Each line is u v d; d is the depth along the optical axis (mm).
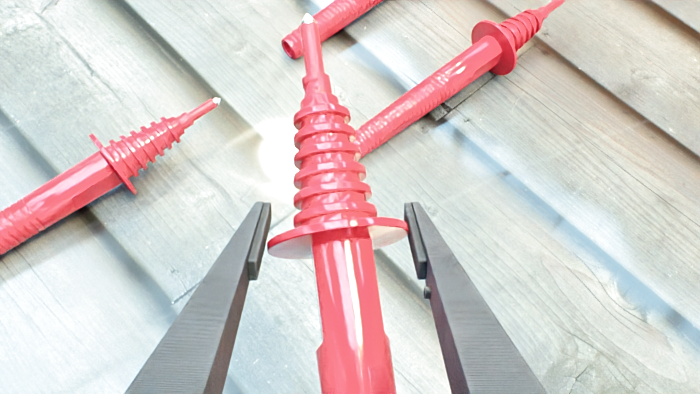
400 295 307
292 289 303
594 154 361
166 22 377
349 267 141
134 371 278
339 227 134
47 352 278
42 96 343
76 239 305
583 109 376
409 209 159
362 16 396
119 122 340
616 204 345
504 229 331
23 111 337
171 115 345
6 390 270
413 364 291
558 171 352
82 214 312
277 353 287
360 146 332
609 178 353
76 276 296
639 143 368
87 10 375
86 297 292
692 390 299
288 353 288
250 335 290
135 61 361
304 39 163
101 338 283
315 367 286
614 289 320
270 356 286
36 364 276
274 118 351
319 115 154
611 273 324
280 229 318
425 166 345
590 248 330
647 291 321
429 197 336
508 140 360
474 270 317
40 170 321
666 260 331
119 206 315
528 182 347
